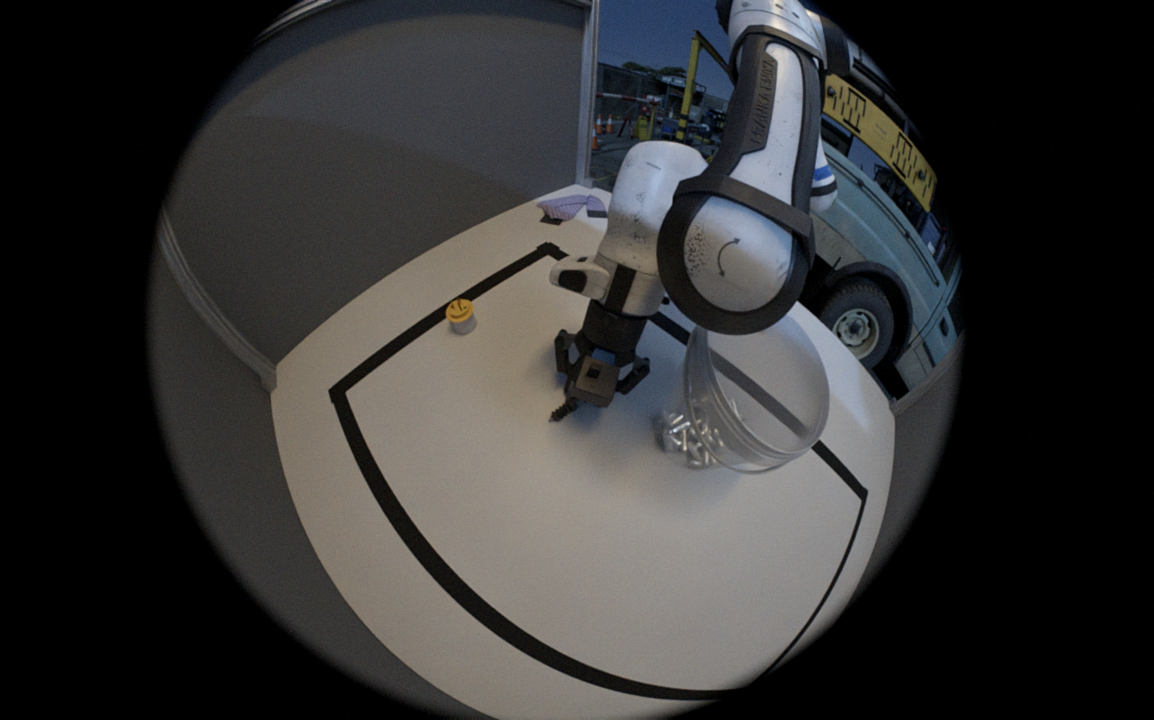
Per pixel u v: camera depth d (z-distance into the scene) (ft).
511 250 2.039
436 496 0.925
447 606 0.557
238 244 0.645
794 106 0.193
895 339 2.086
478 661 0.330
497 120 1.713
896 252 1.329
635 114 25.126
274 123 0.453
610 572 0.722
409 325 1.545
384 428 1.106
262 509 0.378
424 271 1.888
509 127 1.842
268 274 0.961
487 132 1.736
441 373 1.338
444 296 1.710
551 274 0.885
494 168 2.043
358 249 1.529
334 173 1.051
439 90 1.194
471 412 1.208
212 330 0.542
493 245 2.088
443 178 1.748
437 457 1.047
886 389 2.860
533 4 0.927
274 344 1.184
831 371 1.274
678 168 0.575
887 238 1.456
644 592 0.633
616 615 0.562
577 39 1.457
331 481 0.851
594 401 0.818
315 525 0.641
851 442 0.849
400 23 0.563
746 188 0.300
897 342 2.022
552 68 1.613
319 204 1.085
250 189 0.562
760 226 0.303
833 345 1.440
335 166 1.026
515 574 0.718
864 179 1.445
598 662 0.353
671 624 0.472
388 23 0.506
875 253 1.852
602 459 1.074
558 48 1.456
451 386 1.292
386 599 0.493
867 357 2.627
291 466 0.817
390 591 0.537
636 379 1.049
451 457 1.055
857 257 2.300
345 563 0.559
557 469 1.046
